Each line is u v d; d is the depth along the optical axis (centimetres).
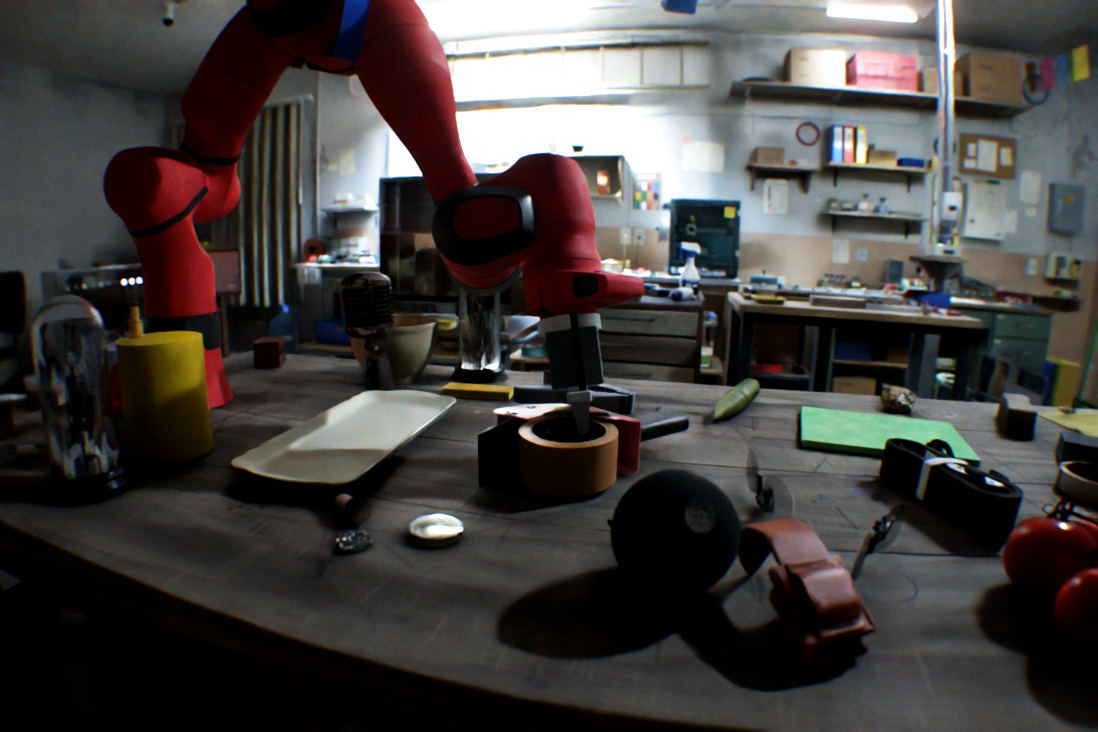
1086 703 22.9
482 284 68.6
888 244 363.4
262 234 478.5
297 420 77.5
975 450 65.0
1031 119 316.6
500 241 58.8
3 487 48.4
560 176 60.7
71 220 418.7
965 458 59.6
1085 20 239.1
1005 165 328.1
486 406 86.4
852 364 384.9
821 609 30.2
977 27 287.8
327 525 48.0
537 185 60.6
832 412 79.9
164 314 75.6
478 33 396.9
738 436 73.3
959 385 177.4
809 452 66.8
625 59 387.7
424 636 34.0
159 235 71.6
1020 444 66.3
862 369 383.5
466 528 48.7
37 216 385.9
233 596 36.4
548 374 94.9
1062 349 337.6
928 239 354.6
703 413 84.1
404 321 108.1
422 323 106.9
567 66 399.3
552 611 37.1
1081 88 300.2
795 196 375.4
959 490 45.3
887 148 340.1
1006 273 341.9
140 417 56.5
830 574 32.1
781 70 360.9
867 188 360.5
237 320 517.5
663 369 209.8
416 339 95.2
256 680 41.8
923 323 176.4
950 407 85.7
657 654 32.5
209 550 42.0
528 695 29.1
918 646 30.6
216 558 40.9
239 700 69.7
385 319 87.1
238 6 316.6
